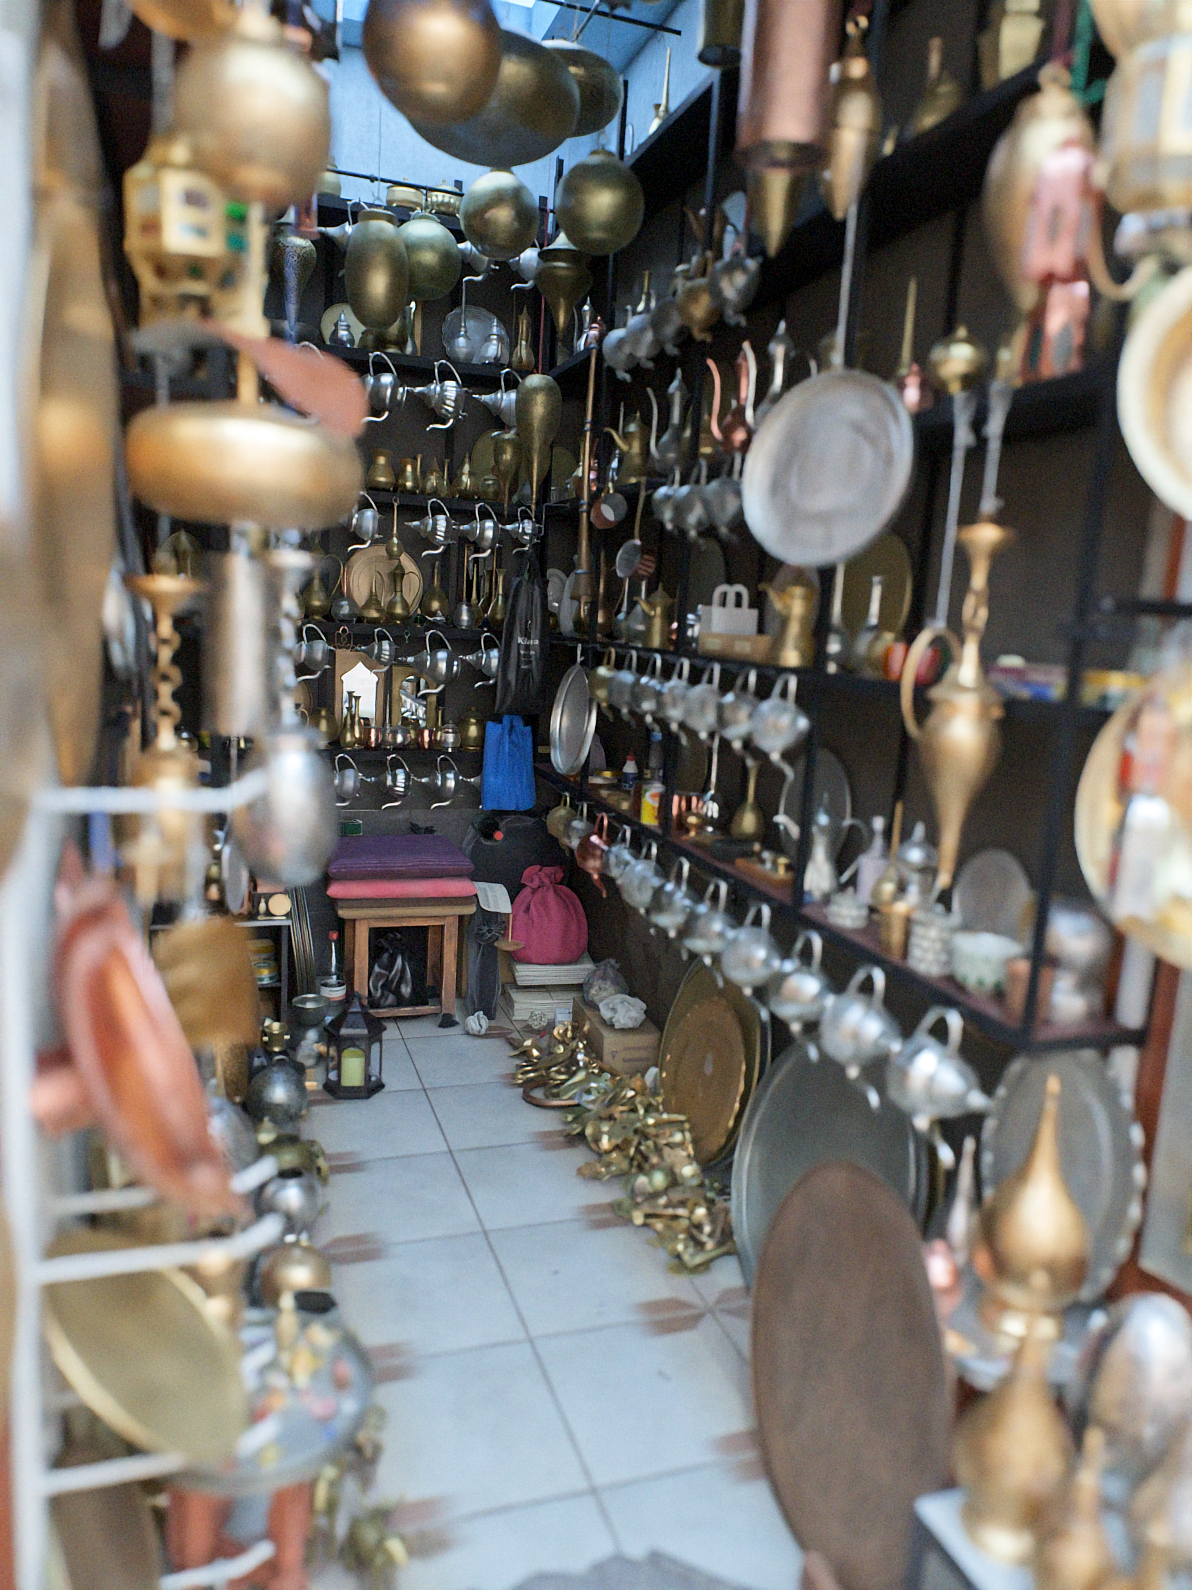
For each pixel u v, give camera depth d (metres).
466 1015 3.952
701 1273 2.472
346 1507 1.786
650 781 3.212
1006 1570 1.310
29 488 1.034
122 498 1.854
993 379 1.999
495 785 3.909
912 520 2.231
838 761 2.473
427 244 3.342
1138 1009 1.662
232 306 1.574
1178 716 1.425
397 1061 3.522
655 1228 2.642
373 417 3.715
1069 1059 1.768
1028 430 1.831
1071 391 1.520
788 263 2.479
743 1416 2.042
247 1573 1.488
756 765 2.765
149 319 1.652
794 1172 2.443
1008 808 1.963
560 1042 3.728
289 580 1.599
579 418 4.204
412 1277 2.403
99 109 1.876
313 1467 1.359
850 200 1.929
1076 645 1.508
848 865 2.458
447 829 4.330
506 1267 2.459
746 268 2.282
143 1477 1.746
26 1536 1.145
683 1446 1.959
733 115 2.784
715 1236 2.580
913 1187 2.060
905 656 2.063
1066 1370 1.579
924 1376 1.560
